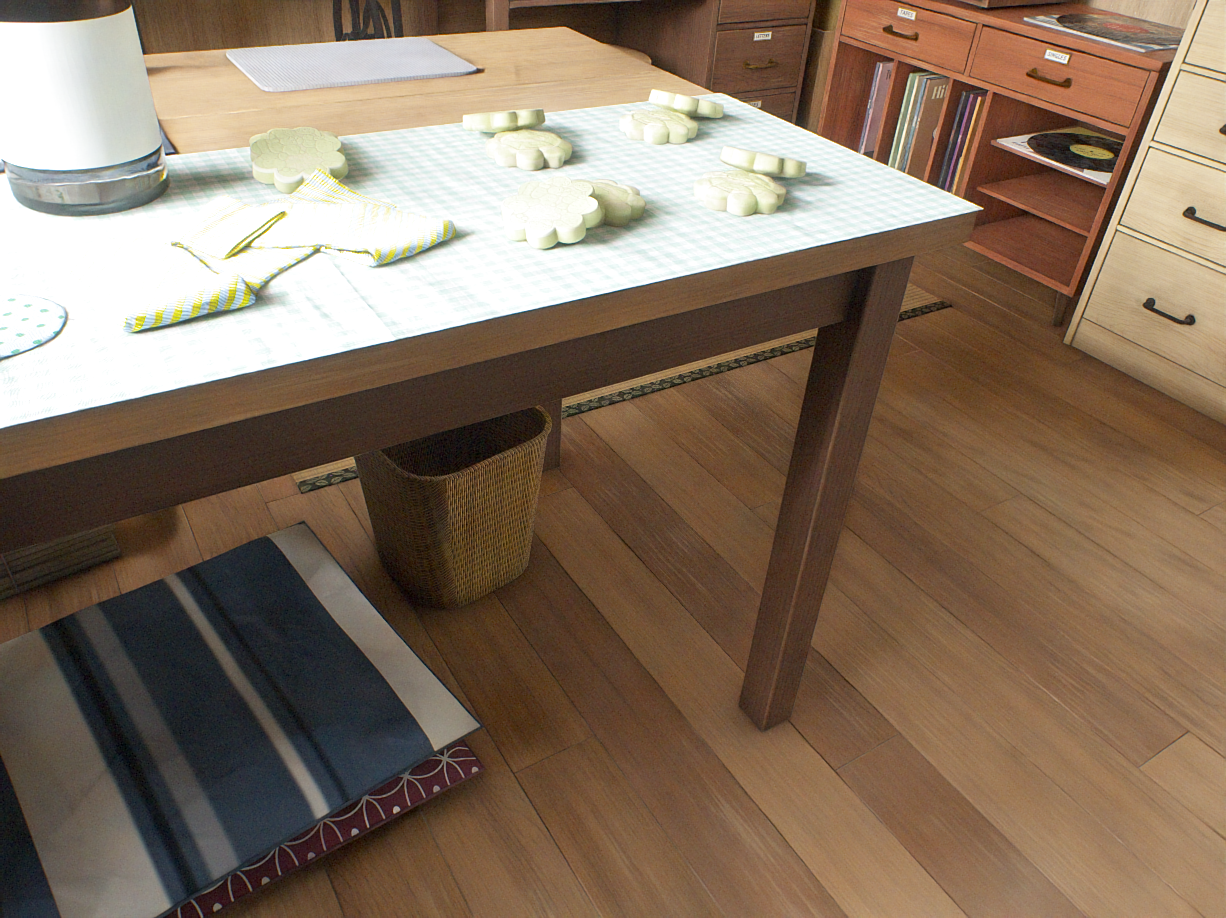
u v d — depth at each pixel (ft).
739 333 2.670
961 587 4.903
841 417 3.083
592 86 3.540
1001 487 5.646
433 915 3.333
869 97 8.935
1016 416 6.315
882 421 6.159
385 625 3.963
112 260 2.076
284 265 2.112
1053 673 4.455
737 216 2.550
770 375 6.551
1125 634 4.698
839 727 4.118
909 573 4.966
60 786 3.190
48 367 1.728
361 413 2.126
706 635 4.513
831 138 8.955
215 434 1.958
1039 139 7.527
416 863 3.486
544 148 2.756
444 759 3.674
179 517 4.961
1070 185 7.895
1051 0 7.513
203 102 3.083
